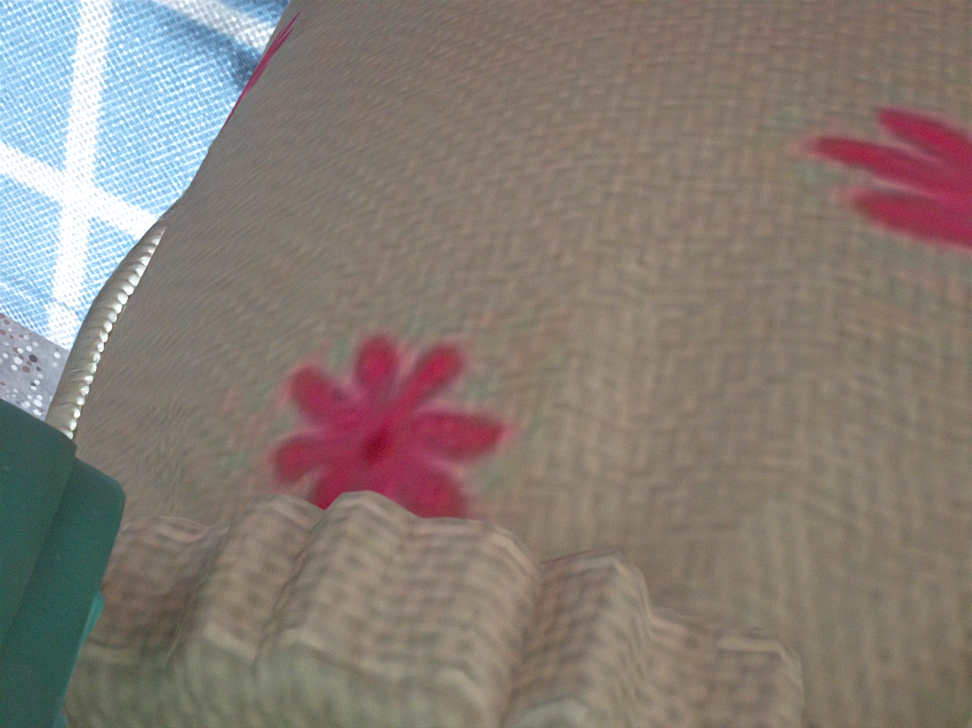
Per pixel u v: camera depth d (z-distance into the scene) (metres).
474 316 0.107
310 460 0.107
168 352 0.131
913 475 0.093
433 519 0.087
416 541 0.086
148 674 0.086
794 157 0.107
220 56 0.245
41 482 0.078
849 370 0.096
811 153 0.107
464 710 0.077
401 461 0.102
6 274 0.286
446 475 0.100
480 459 0.100
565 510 0.096
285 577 0.086
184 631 0.084
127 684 0.086
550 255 0.107
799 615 0.090
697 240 0.105
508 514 0.096
